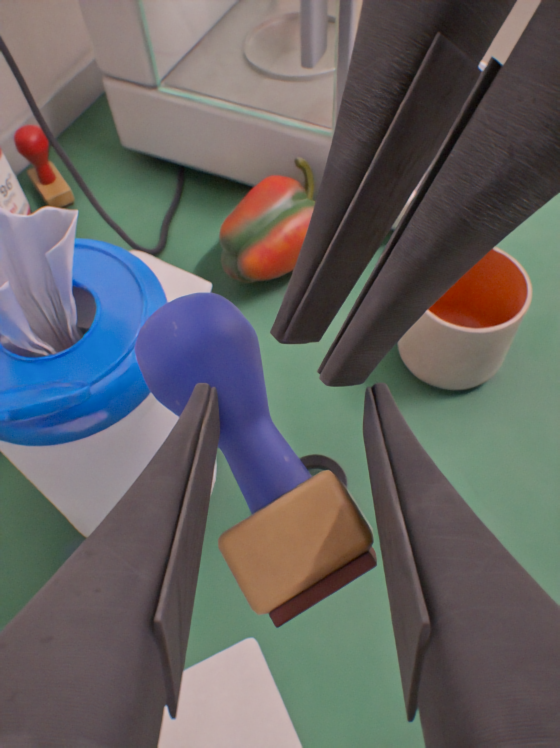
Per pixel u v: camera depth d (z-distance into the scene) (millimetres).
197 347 131
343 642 371
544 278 513
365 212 113
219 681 362
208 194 587
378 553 398
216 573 396
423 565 80
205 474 108
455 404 454
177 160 579
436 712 68
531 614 71
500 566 78
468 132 94
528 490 416
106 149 630
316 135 485
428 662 72
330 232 113
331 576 107
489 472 424
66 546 410
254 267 472
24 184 607
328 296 123
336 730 346
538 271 517
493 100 91
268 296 517
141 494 92
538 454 429
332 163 111
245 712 353
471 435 440
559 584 382
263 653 369
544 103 86
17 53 599
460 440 438
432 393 459
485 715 61
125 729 63
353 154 108
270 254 470
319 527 107
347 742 343
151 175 606
